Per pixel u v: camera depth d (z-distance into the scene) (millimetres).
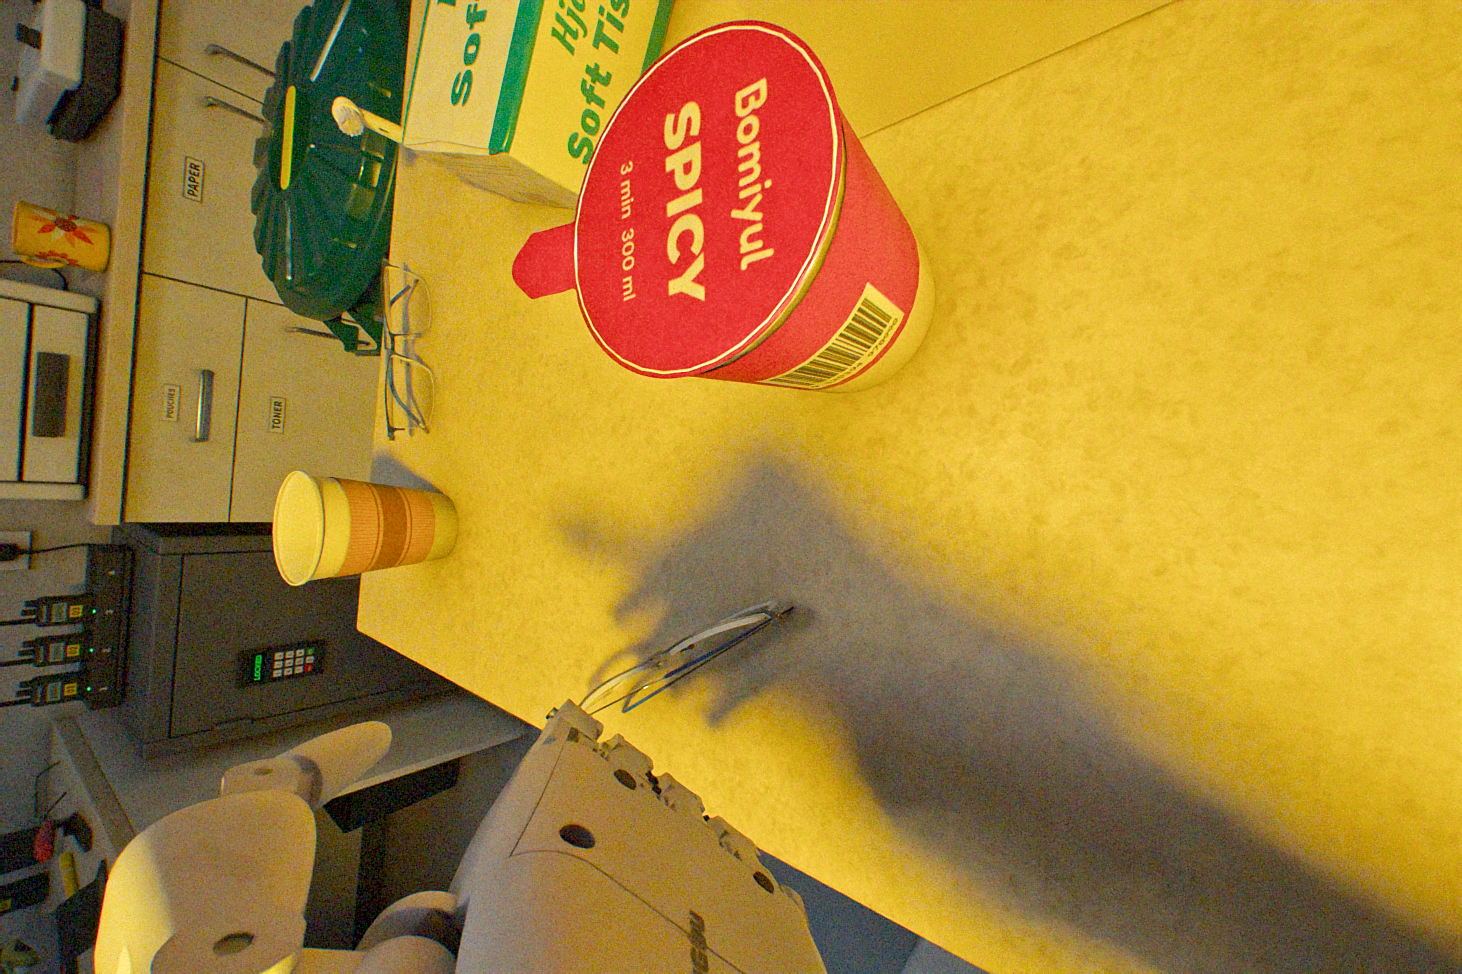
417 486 471
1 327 968
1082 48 213
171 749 1191
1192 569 191
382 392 510
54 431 1009
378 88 782
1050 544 214
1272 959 177
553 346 379
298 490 396
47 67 963
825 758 262
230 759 1262
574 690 357
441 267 461
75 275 1240
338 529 366
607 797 118
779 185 154
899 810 242
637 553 331
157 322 1086
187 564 1179
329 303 884
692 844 128
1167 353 196
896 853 242
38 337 1001
